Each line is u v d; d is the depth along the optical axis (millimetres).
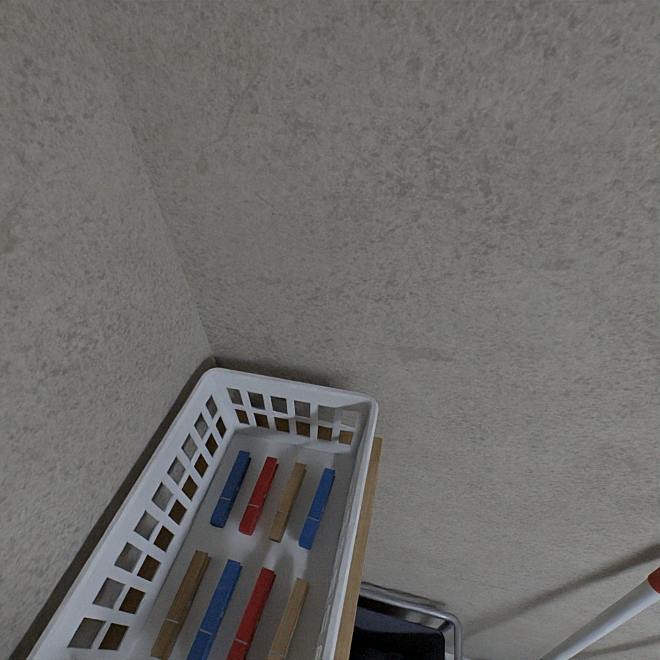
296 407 457
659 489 399
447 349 331
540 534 538
